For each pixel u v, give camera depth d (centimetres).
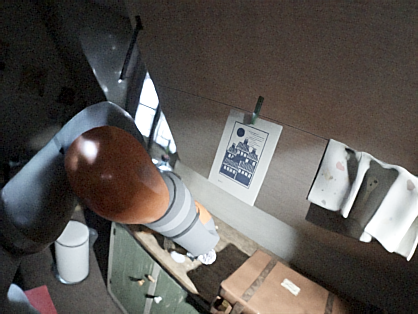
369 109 43.9
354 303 81.5
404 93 35.2
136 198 25.1
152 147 185.4
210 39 62.9
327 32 39.4
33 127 217.2
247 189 50.4
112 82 182.1
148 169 27.5
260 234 120.3
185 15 61.8
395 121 40.5
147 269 93.6
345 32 36.7
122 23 163.3
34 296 47.5
